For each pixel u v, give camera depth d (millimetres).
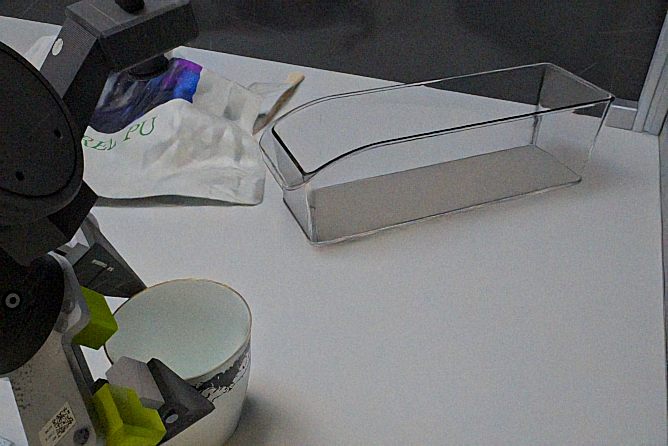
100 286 329
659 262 507
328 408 382
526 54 738
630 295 473
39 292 238
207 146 624
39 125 178
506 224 550
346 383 399
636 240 532
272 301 463
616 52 697
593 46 703
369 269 496
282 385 397
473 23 743
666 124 666
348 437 365
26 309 233
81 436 210
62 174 178
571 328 443
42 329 239
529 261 507
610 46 696
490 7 725
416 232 539
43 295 239
